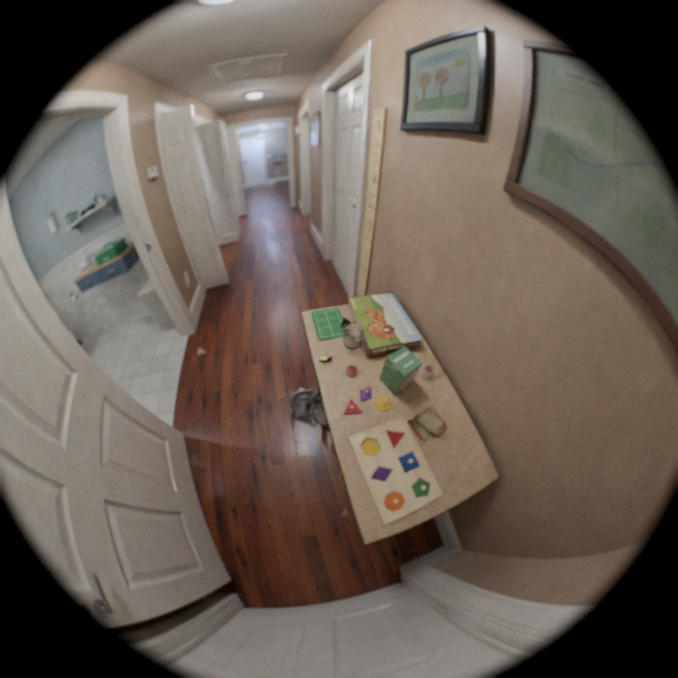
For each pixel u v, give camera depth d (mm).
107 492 343
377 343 799
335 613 472
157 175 1033
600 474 177
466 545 640
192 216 1658
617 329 182
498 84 192
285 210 4373
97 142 519
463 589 323
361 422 653
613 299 184
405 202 826
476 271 566
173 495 730
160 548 404
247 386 1508
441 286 751
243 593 580
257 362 1654
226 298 2189
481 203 465
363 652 177
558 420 335
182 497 793
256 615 438
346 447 599
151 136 807
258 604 543
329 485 1091
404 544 841
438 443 600
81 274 1096
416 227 806
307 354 1724
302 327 1920
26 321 183
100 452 413
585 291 250
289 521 934
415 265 887
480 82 220
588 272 232
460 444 592
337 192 1942
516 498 434
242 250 2977
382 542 859
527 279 399
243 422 1323
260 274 2502
